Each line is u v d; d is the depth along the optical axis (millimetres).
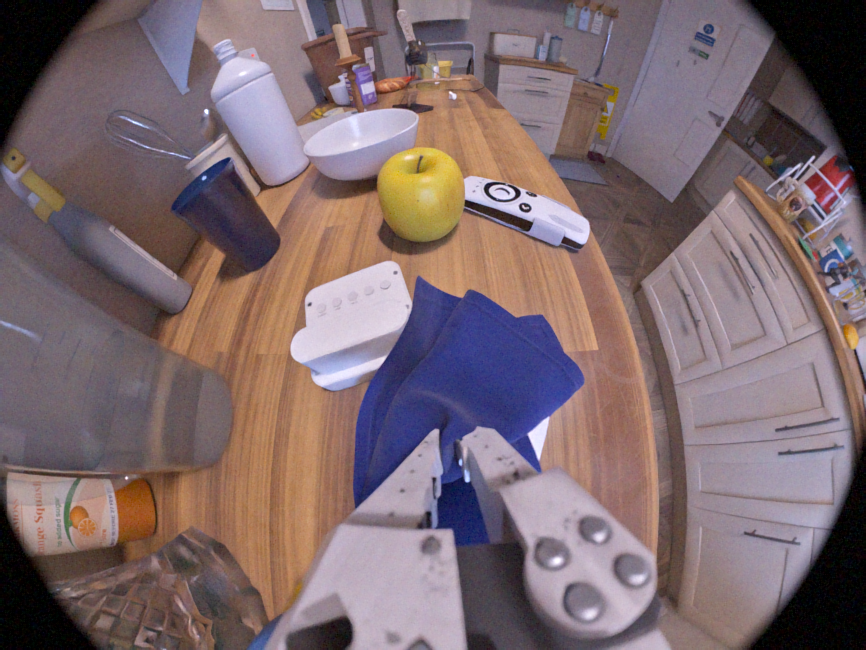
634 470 101
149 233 190
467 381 123
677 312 720
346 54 184
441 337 140
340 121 243
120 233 114
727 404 423
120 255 116
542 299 162
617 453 109
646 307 980
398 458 102
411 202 144
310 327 118
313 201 251
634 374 128
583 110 1296
